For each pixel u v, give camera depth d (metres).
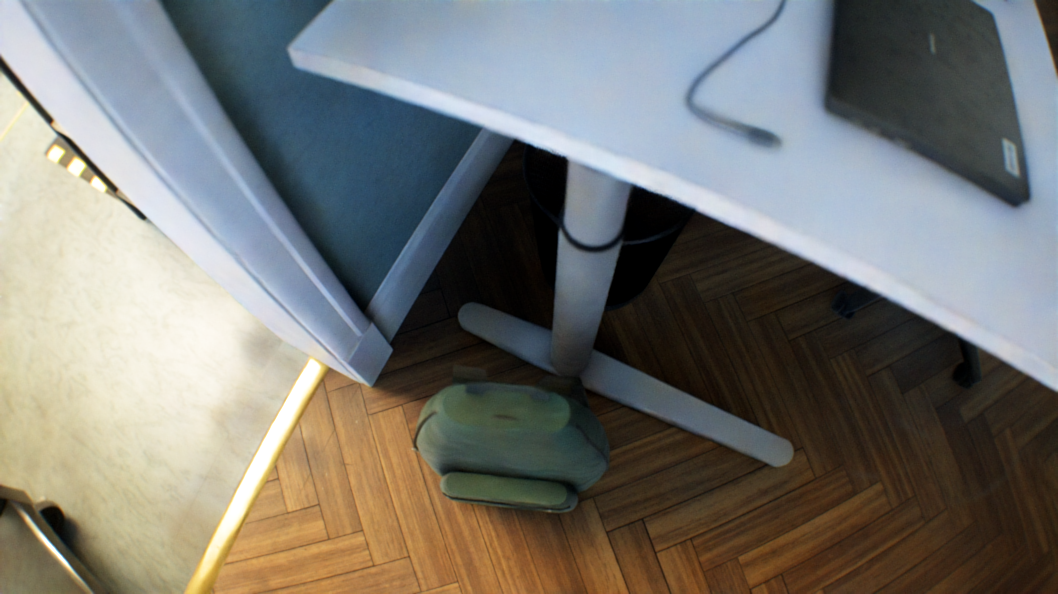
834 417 1.058
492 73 0.456
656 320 1.147
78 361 1.124
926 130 0.412
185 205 0.500
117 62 0.338
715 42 0.472
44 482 1.005
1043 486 0.957
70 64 0.309
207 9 0.415
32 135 1.437
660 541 0.981
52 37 0.283
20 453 1.029
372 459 1.048
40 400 1.084
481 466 0.789
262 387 1.103
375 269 0.972
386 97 0.769
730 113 0.438
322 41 0.481
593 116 0.436
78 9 0.281
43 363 1.122
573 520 1.001
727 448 1.044
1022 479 0.971
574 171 0.507
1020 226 0.398
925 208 0.404
